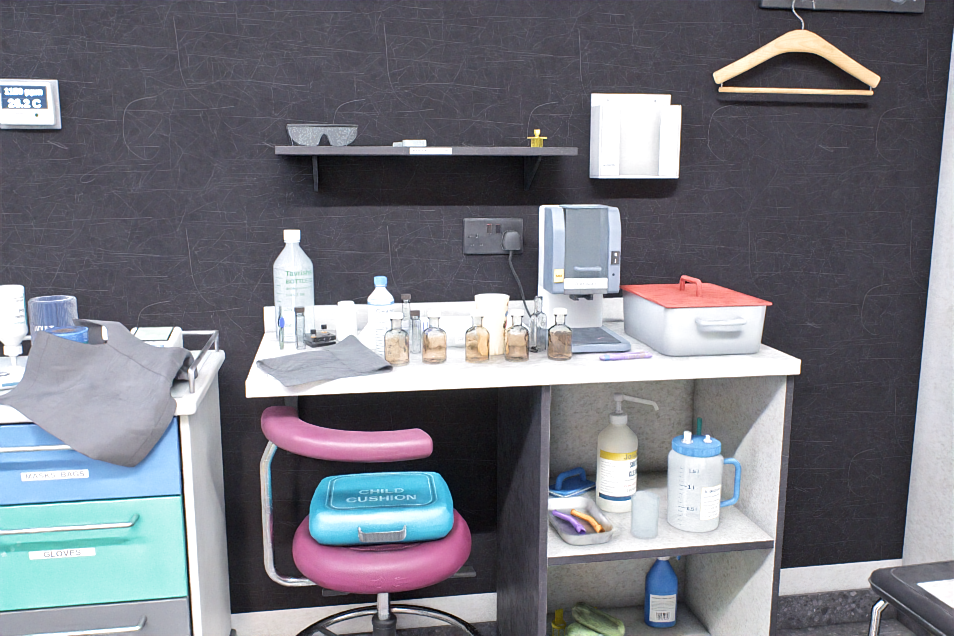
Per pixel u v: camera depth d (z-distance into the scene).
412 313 1.759
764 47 2.037
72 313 1.733
